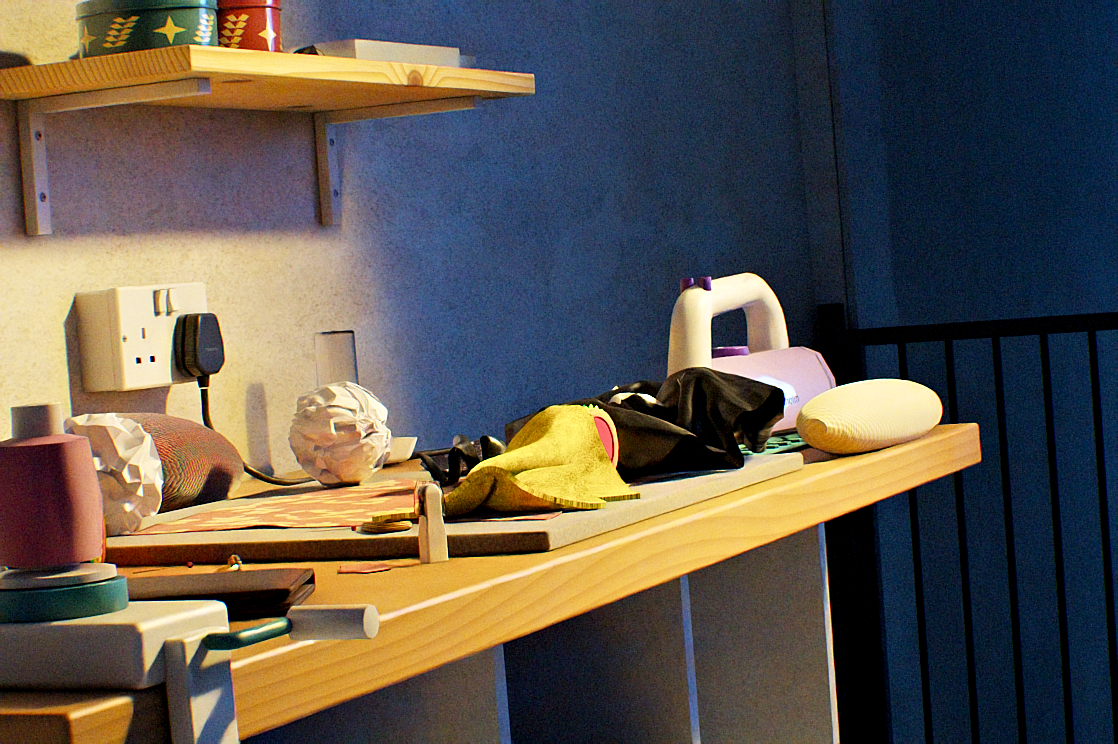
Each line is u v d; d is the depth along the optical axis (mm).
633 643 2211
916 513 3998
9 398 2151
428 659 1428
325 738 1911
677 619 2196
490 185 3027
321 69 2241
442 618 1447
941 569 4626
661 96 3534
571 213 3234
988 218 5073
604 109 3351
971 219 4956
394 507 1883
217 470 2114
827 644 2532
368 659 1366
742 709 2566
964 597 3975
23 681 1188
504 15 3091
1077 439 5655
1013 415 5156
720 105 3741
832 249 4054
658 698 2206
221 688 1204
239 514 1922
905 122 4592
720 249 3704
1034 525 5261
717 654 2572
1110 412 5979
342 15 2723
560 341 3180
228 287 2483
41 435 1213
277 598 1433
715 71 3732
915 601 4232
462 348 2935
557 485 1788
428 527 1617
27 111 2177
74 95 2159
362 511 1871
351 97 2481
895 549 4148
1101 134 6082
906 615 4182
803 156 4063
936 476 2353
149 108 2374
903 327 3982
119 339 2233
